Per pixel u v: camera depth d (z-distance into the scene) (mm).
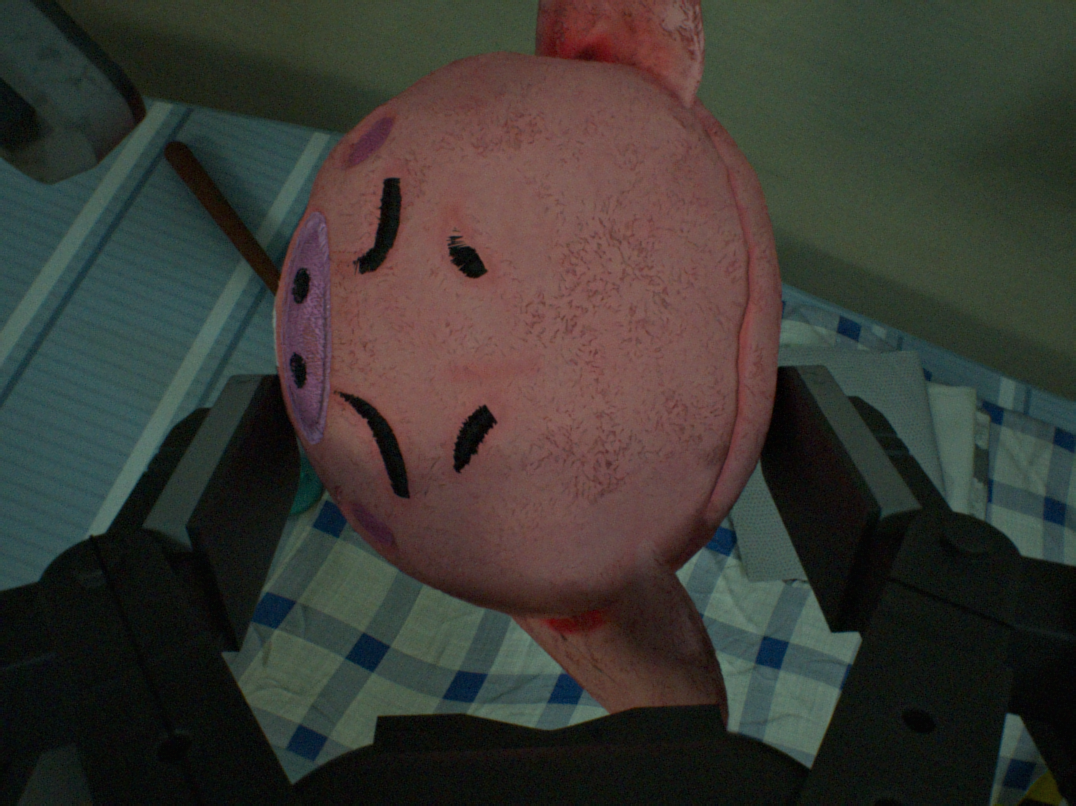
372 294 95
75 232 417
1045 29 359
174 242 425
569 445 95
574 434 95
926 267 540
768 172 514
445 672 377
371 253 96
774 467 125
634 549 105
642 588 107
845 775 56
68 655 71
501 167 93
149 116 447
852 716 61
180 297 415
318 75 595
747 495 419
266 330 417
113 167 433
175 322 411
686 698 110
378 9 508
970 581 80
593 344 93
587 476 97
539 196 93
